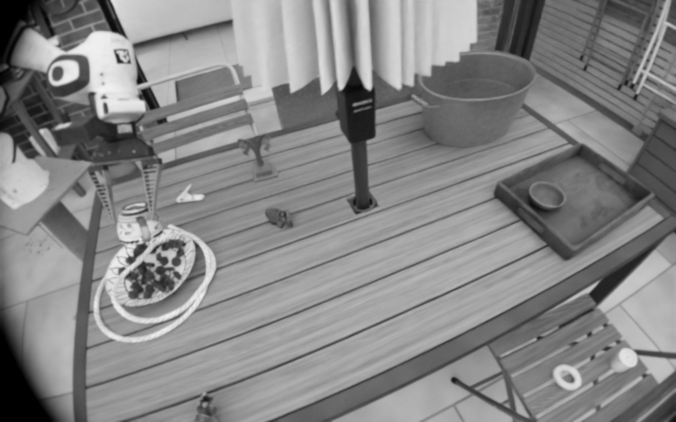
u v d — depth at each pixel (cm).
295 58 44.3
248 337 66.8
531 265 75.8
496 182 94.9
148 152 63.2
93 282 76.3
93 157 62.0
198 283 75.8
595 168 96.2
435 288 73.0
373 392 59.0
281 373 61.8
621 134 227.6
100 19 180.8
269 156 107.0
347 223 87.7
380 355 63.7
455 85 119.3
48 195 100.7
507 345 90.3
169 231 82.5
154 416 56.0
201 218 90.3
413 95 97.6
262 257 80.3
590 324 92.5
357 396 58.6
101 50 57.1
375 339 65.9
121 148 62.2
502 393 120.4
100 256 81.7
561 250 75.6
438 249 80.0
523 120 115.7
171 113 126.8
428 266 76.9
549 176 94.6
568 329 92.1
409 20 40.8
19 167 93.6
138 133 238.7
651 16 181.2
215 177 101.1
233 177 100.8
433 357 62.9
